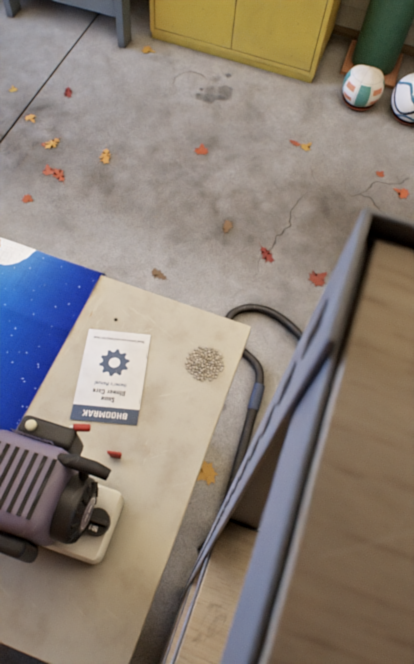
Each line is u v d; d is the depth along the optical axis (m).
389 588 0.094
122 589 1.001
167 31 2.795
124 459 1.109
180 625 0.817
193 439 1.136
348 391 0.111
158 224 2.312
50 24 2.870
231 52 2.769
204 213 2.353
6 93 2.614
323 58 2.867
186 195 2.393
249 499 0.410
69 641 0.958
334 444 0.106
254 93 2.713
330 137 2.604
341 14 2.865
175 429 1.143
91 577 1.007
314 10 2.448
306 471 0.105
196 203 2.376
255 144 2.556
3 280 1.283
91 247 2.237
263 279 2.215
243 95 2.702
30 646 0.950
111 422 1.140
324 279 2.232
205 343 1.240
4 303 1.253
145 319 1.259
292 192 2.435
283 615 0.092
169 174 2.442
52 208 2.316
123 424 1.142
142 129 2.557
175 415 1.157
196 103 2.657
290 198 2.419
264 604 0.094
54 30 2.849
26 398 1.154
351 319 0.122
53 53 2.765
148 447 1.123
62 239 2.246
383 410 0.109
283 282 2.214
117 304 1.273
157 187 2.402
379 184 2.485
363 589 0.094
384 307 0.120
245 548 0.484
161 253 2.245
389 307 0.121
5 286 1.276
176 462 1.112
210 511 1.787
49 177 2.391
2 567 1.006
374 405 0.110
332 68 2.834
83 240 2.251
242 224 2.338
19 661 1.564
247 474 0.233
